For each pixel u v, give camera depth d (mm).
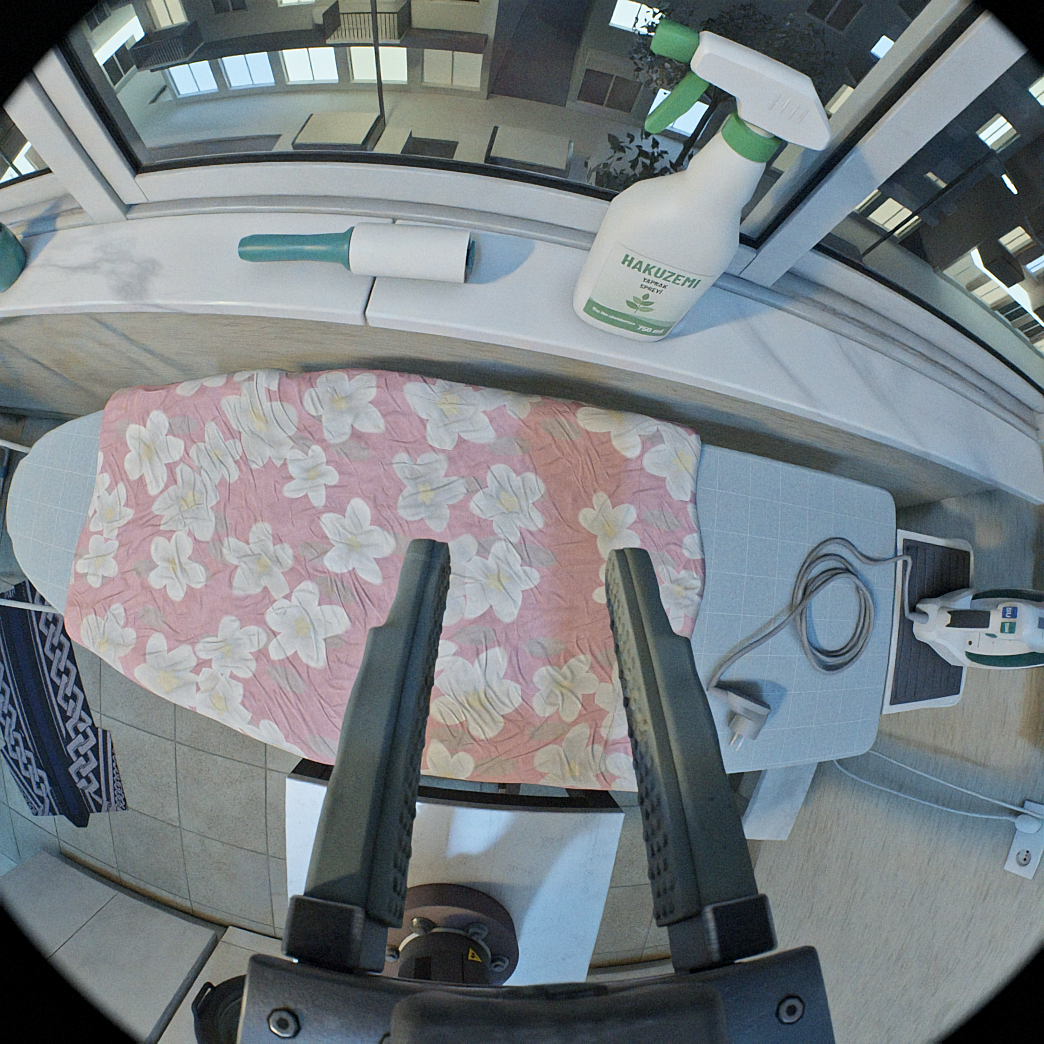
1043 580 597
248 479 418
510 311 409
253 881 1049
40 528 359
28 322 474
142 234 355
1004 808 530
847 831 944
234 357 660
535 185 368
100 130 225
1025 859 428
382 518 437
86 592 363
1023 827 451
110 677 1067
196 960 739
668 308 359
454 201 389
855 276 432
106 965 519
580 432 479
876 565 516
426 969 305
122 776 1016
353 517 432
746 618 486
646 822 81
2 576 1002
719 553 491
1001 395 546
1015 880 418
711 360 438
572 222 406
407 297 395
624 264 319
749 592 491
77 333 540
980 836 556
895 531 548
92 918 656
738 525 500
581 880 446
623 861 1266
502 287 412
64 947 473
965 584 571
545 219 406
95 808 959
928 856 664
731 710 469
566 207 386
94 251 341
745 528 501
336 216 395
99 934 614
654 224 277
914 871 680
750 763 464
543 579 455
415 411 450
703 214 260
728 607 484
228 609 397
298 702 396
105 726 1033
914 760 821
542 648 445
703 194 247
